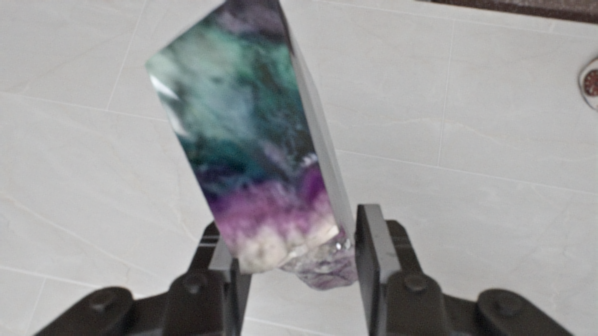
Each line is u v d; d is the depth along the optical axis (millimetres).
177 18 453
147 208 392
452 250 372
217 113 93
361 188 391
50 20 457
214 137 92
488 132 403
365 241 117
